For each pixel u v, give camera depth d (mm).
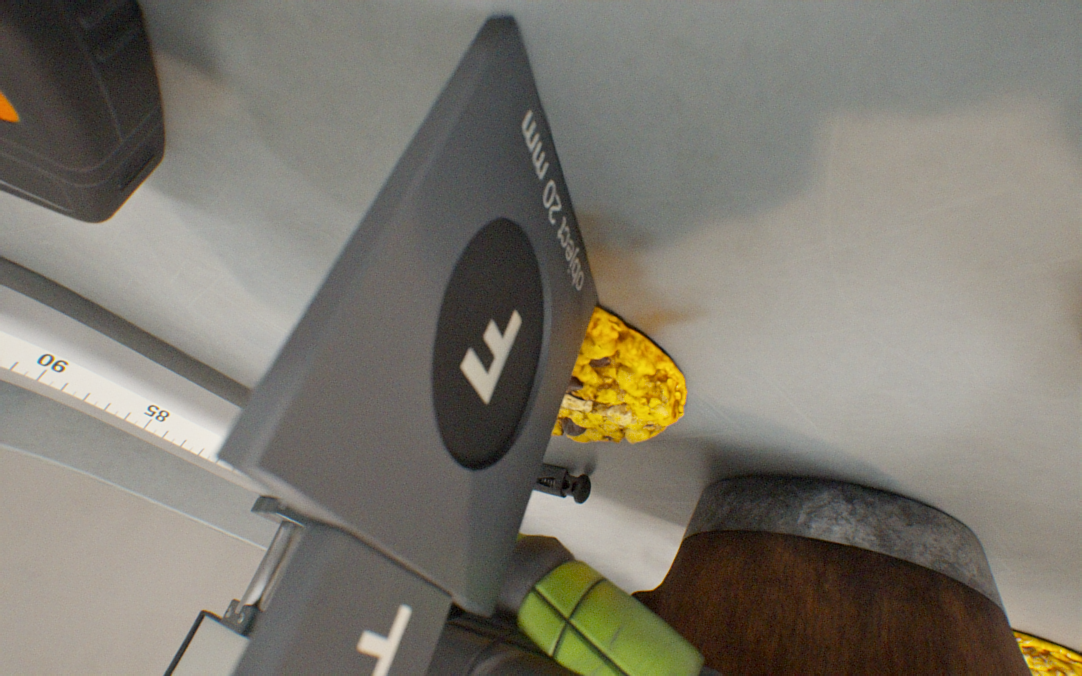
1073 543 208
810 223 127
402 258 86
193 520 542
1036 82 92
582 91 117
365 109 139
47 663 487
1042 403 152
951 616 191
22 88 119
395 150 147
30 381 301
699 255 145
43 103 122
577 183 138
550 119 125
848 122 106
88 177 143
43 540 494
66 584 498
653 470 270
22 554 486
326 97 139
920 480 204
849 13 91
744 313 158
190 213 204
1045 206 108
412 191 86
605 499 326
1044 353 137
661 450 249
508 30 106
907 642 182
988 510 207
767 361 173
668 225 140
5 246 283
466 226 100
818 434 199
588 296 161
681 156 123
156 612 530
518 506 134
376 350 83
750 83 105
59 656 491
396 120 139
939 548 206
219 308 267
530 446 137
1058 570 229
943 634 186
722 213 132
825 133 109
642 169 129
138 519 534
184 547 553
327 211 178
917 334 145
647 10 100
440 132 92
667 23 101
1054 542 211
